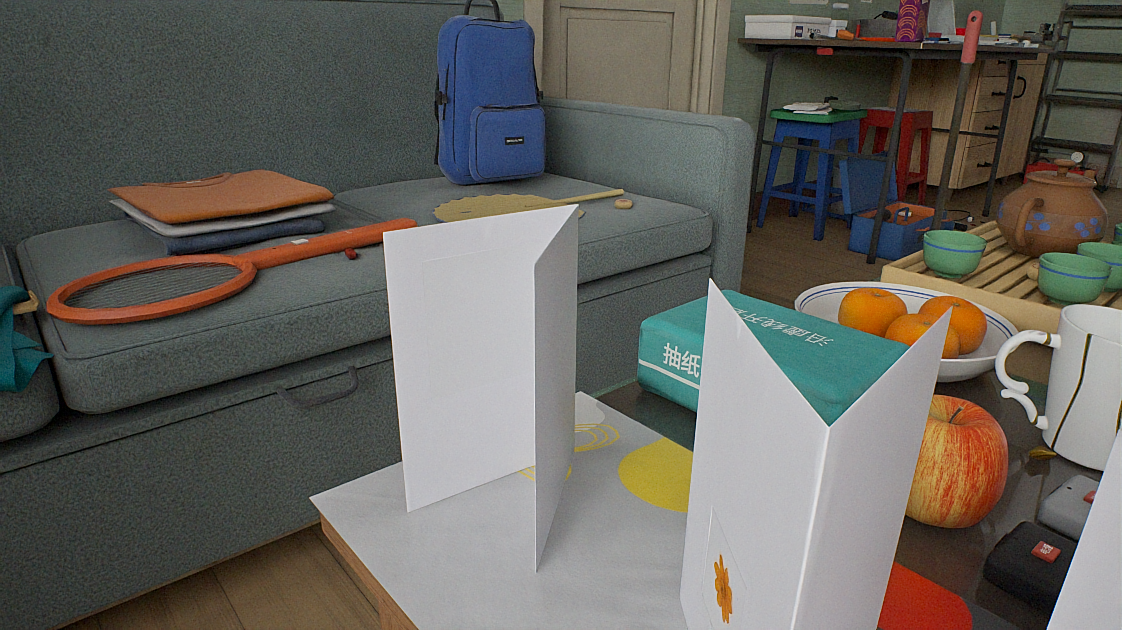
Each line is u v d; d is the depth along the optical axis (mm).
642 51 2457
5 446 747
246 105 1403
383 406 1032
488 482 466
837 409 457
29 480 753
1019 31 4143
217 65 1348
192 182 1265
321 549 1062
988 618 356
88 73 1218
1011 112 3539
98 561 826
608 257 1223
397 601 365
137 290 864
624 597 371
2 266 1030
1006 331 643
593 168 1665
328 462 998
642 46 2450
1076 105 4010
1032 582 361
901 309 660
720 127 1386
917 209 2768
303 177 1522
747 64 2726
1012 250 892
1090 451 479
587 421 542
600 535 417
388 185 1552
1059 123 4098
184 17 1294
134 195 1114
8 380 680
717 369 293
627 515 435
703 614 318
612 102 2434
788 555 216
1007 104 2985
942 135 3367
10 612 775
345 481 1026
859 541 254
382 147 1621
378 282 972
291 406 936
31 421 723
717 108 2666
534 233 425
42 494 765
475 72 1442
